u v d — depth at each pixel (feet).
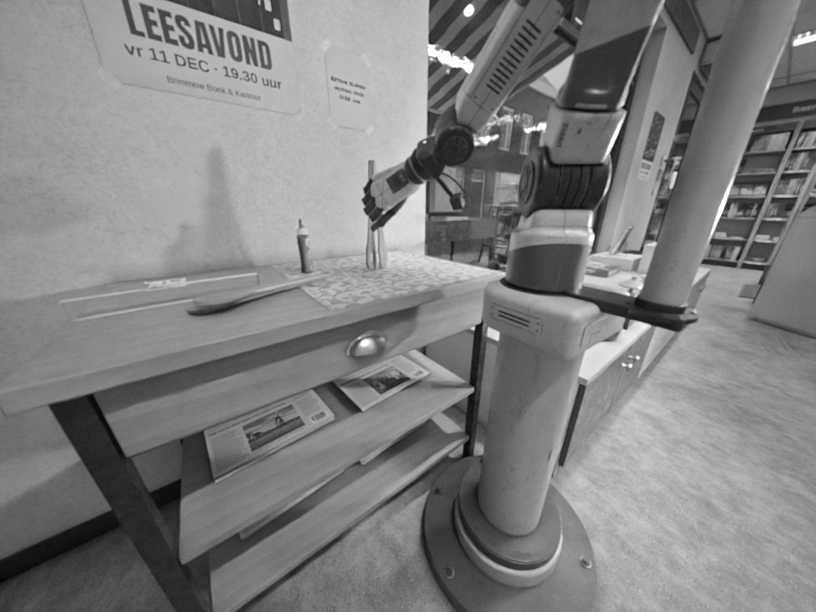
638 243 11.283
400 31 3.051
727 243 15.306
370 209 1.961
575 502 2.974
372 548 2.571
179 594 1.573
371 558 2.497
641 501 2.981
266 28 2.353
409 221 3.874
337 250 3.340
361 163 3.213
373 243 2.586
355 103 2.976
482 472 2.396
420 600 2.227
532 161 1.513
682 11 7.342
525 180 1.586
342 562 2.468
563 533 2.556
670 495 3.042
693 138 1.078
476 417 3.211
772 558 2.481
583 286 1.673
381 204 1.859
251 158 2.557
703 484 3.161
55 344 1.215
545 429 1.845
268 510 1.810
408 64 3.215
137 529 1.341
